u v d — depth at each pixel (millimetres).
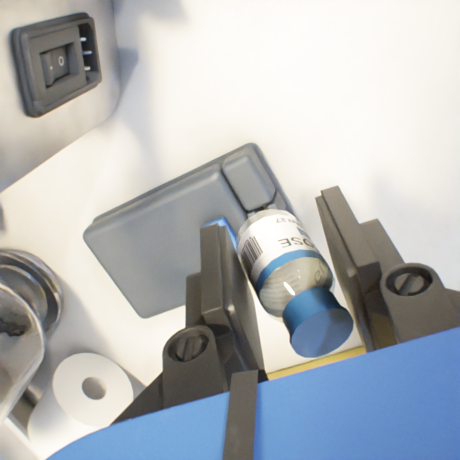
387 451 61
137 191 266
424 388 67
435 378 68
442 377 67
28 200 280
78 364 312
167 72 234
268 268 143
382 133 231
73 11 191
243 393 75
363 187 244
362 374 72
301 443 66
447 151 229
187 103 240
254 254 150
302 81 226
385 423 64
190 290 137
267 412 72
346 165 241
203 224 243
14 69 158
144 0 221
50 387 295
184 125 245
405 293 105
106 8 217
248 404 72
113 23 225
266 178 234
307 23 214
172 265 257
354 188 245
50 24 172
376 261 110
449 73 214
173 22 223
